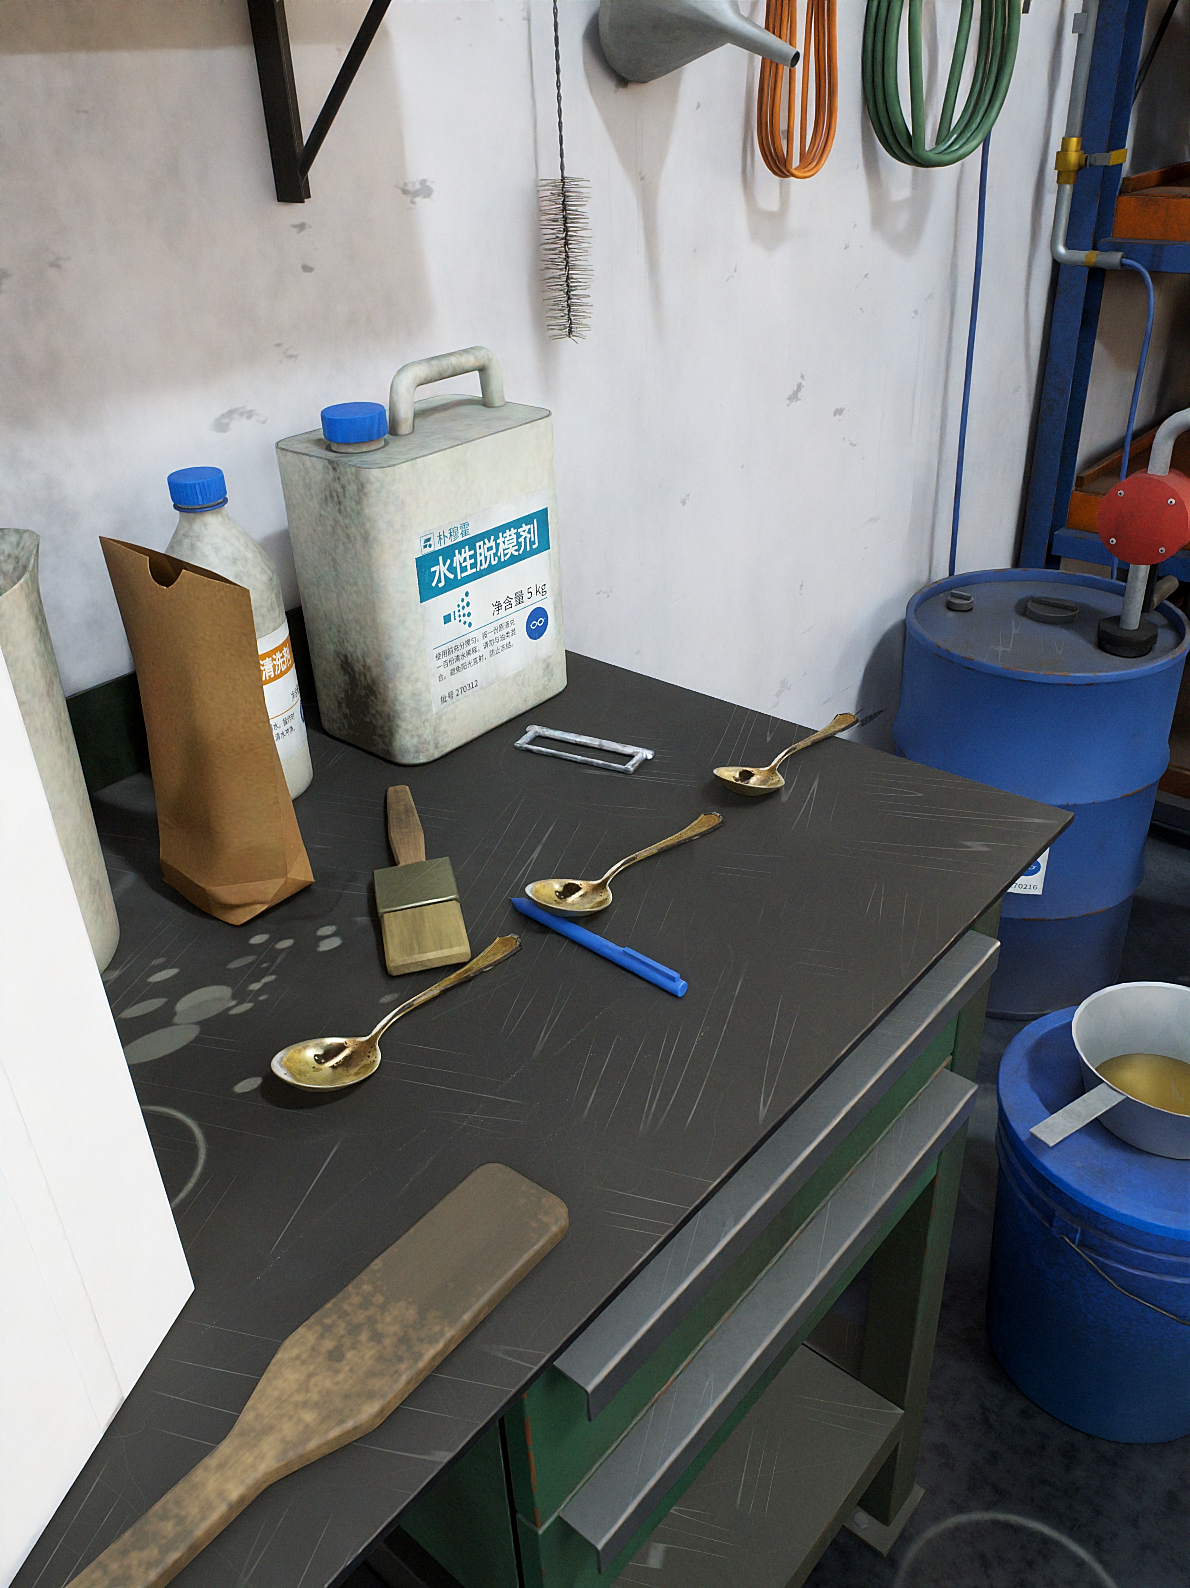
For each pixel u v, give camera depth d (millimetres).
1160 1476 1307
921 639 1750
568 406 1253
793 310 1500
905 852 851
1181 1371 1262
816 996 726
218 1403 519
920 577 1992
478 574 953
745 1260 749
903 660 2038
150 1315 534
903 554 1921
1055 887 1794
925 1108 899
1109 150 1946
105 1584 447
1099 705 1648
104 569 928
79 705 930
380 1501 481
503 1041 703
